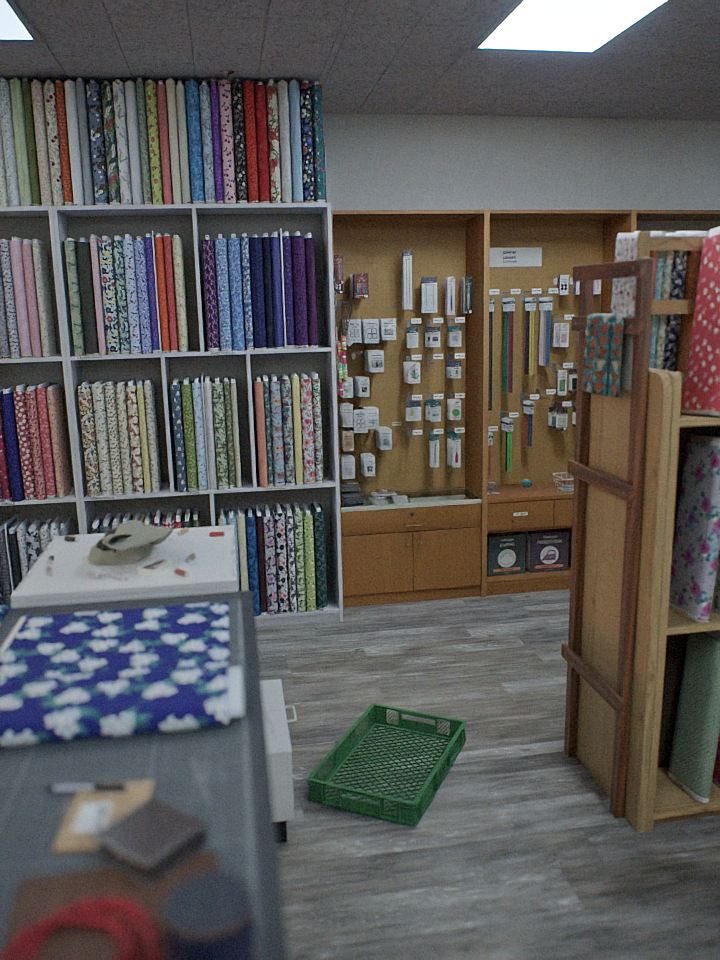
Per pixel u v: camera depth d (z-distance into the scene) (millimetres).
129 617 2156
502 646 4131
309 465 4299
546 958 2139
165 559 2557
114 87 3789
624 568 2563
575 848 2577
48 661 1891
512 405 4981
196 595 2316
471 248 4627
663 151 5044
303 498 4638
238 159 3941
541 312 4818
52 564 2532
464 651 4084
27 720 1517
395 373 4824
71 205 3865
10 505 4100
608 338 2510
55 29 3142
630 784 2673
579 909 2312
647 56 3688
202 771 1427
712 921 2246
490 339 4715
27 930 1022
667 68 3888
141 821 1219
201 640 1995
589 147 4965
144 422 4138
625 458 2589
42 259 3953
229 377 4431
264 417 4215
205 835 1219
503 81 4081
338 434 4485
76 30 3163
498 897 2371
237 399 4463
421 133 4791
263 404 4199
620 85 4186
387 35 3340
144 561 2542
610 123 4955
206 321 4084
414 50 3549
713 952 2136
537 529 4827
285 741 2612
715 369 2414
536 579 4893
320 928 2269
